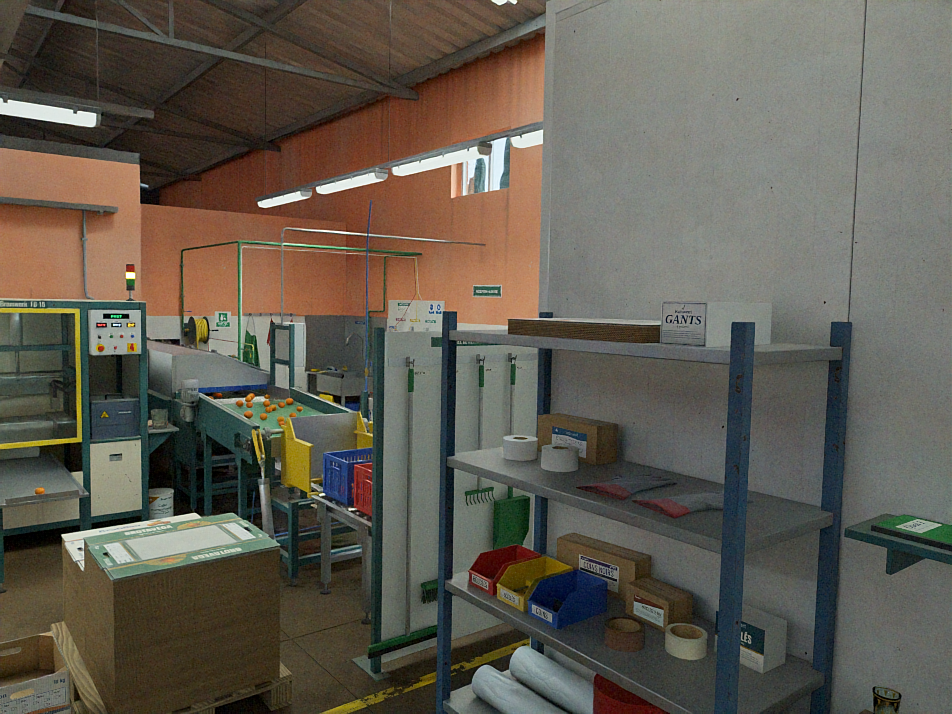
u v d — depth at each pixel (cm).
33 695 265.6
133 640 289.3
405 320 962.3
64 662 278.0
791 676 176.8
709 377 208.1
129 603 287.4
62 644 356.2
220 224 975.6
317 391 1079.0
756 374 196.5
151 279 927.2
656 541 224.6
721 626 153.1
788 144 187.6
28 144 591.2
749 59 195.4
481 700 237.0
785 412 190.3
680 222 214.3
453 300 880.3
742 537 151.1
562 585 216.7
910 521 158.7
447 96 878.3
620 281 232.9
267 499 483.6
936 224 161.1
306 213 1195.2
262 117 1167.1
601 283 239.3
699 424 211.0
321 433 519.4
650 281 223.5
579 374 248.4
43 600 441.3
